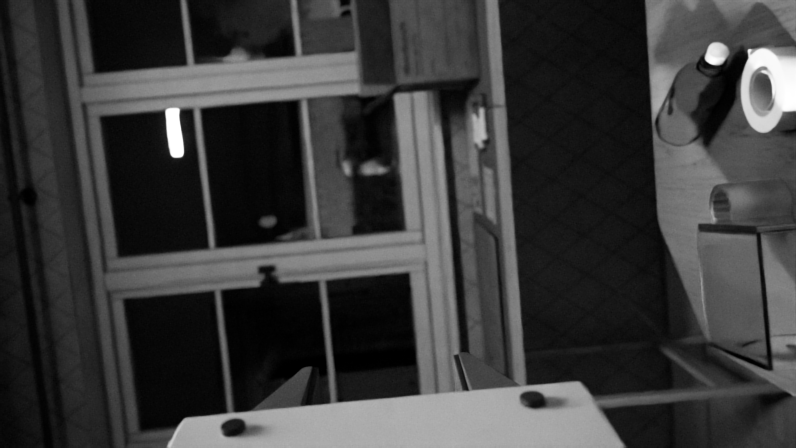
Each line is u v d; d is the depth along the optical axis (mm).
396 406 176
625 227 2383
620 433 2450
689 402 2427
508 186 1768
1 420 2416
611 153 2359
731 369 2233
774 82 463
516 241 2383
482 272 2133
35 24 2296
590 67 2332
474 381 221
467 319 2405
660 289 2404
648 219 2382
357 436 163
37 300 2380
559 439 155
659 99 698
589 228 2382
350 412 175
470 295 2398
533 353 2320
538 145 2354
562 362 2424
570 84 2336
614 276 2398
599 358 2424
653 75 708
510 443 155
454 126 2344
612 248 2389
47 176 2342
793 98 450
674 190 683
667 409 2444
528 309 2405
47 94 2334
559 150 2356
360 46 1804
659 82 694
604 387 2434
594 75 2335
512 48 2323
